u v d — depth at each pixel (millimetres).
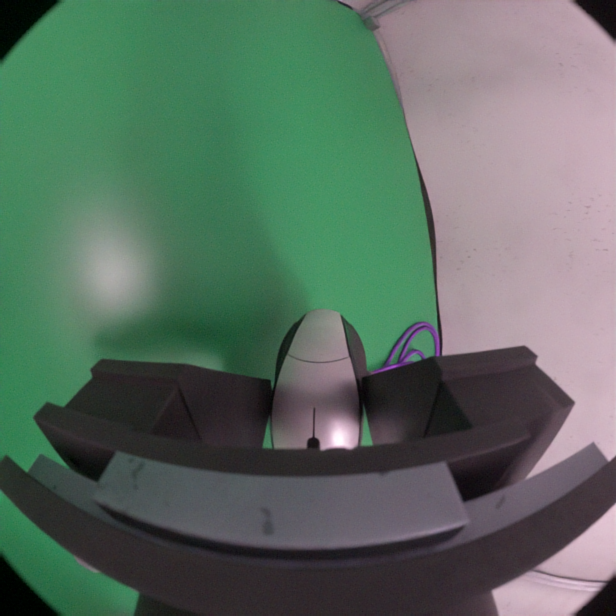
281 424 109
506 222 250
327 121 196
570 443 217
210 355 155
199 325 149
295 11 152
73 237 95
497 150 215
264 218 171
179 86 115
